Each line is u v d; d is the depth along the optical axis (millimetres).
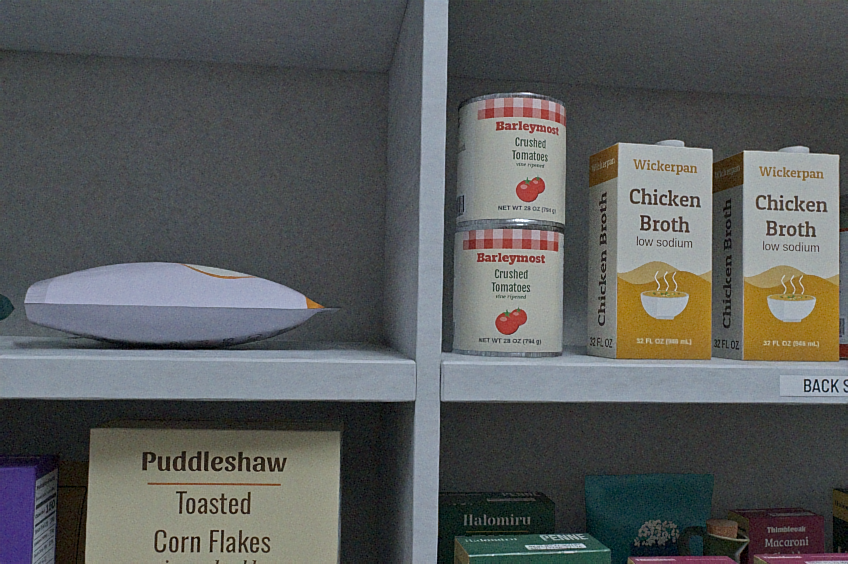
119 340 665
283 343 854
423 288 600
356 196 953
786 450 1011
